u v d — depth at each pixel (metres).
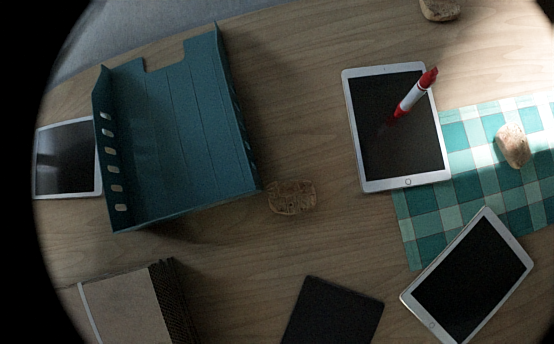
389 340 0.418
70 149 0.442
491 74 0.470
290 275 0.428
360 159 0.438
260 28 0.475
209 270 0.428
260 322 0.420
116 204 0.438
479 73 0.469
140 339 0.346
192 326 0.410
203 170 0.442
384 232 0.437
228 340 0.416
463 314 0.416
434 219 0.437
